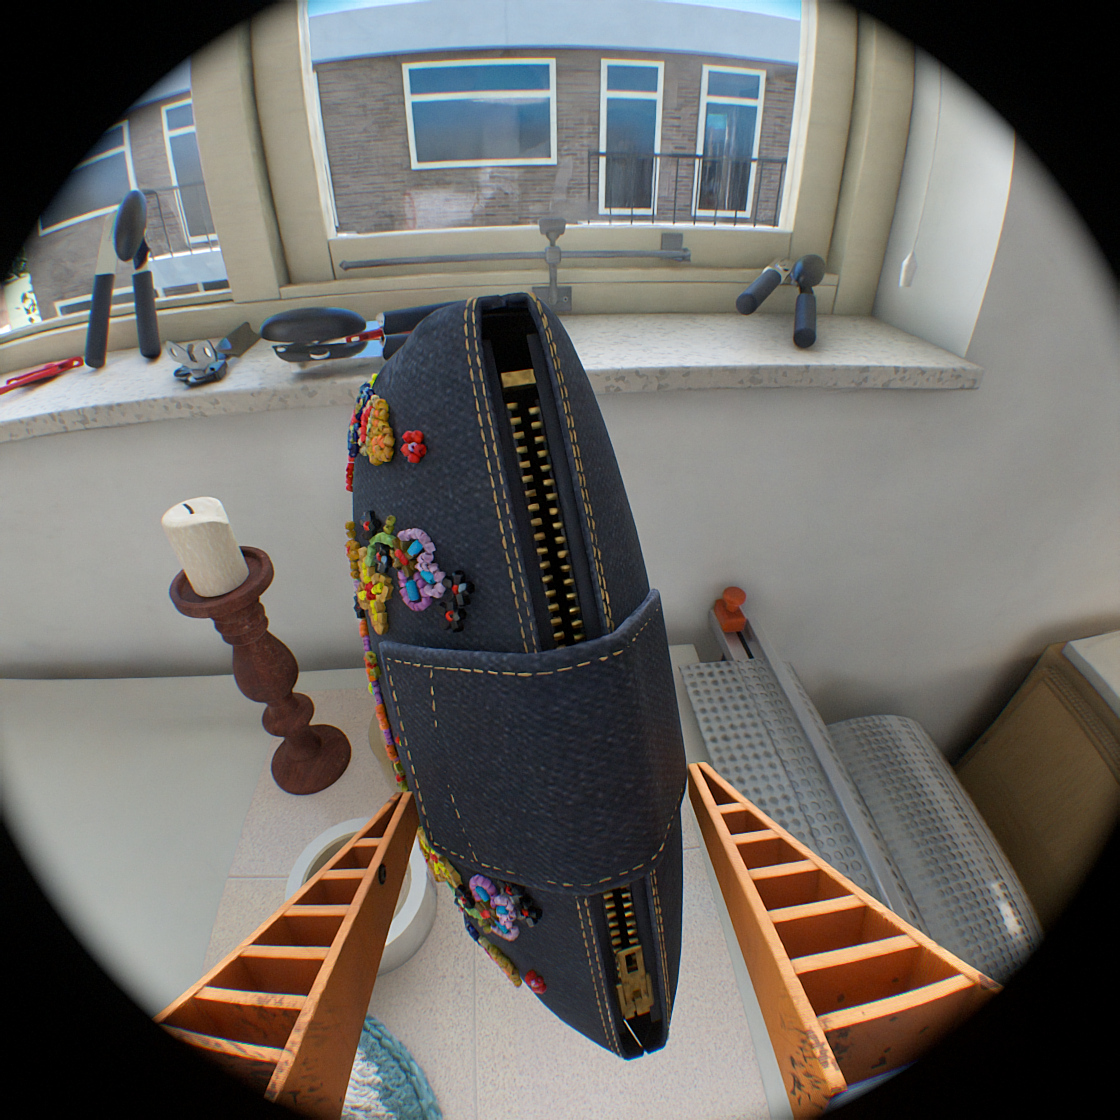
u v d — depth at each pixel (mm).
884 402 509
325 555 555
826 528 595
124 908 374
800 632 693
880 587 660
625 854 87
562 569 88
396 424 99
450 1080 301
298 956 72
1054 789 650
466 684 89
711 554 602
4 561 515
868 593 664
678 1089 295
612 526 96
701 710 548
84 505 490
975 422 530
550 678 81
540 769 84
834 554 619
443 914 391
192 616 342
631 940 98
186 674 639
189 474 485
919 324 543
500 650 89
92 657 610
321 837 392
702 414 501
